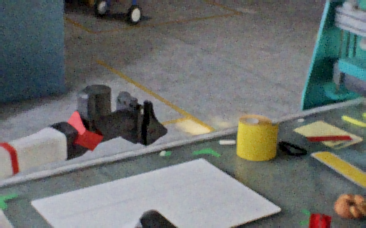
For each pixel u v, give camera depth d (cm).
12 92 539.3
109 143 479.1
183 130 502.5
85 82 585.2
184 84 587.4
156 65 629.4
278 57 661.9
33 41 535.3
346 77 290.0
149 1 845.0
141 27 740.0
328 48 295.2
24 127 498.5
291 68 634.1
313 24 775.6
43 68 546.9
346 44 300.2
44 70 547.9
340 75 293.6
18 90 541.5
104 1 768.9
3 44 523.0
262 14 805.9
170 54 659.2
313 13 821.0
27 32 530.3
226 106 546.1
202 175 234.2
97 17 772.8
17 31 525.7
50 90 556.1
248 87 585.7
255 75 613.4
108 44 682.7
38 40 537.2
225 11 811.9
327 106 295.3
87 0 825.7
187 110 536.4
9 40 524.6
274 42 705.9
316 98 300.6
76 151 154.3
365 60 290.6
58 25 542.1
